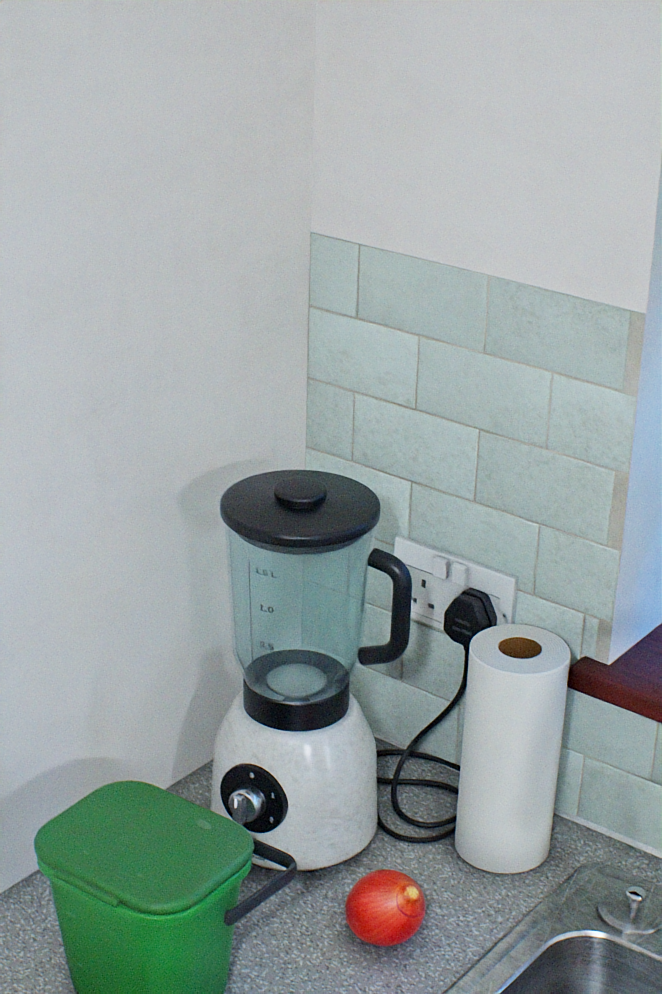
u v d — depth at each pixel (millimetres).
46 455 1495
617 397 1547
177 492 1657
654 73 1421
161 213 1527
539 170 1524
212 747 1826
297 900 1607
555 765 1624
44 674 1573
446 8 1529
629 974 1558
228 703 1827
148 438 1600
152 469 1617
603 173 1484
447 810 1748
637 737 1654
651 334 1523
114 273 1500
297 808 1605
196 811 1462
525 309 1579
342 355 1735
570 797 1732
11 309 1411
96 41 1400
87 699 1633
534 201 1538
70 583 1567
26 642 1540
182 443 1643
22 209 1389
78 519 1552
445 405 1673
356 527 1515
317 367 1761
